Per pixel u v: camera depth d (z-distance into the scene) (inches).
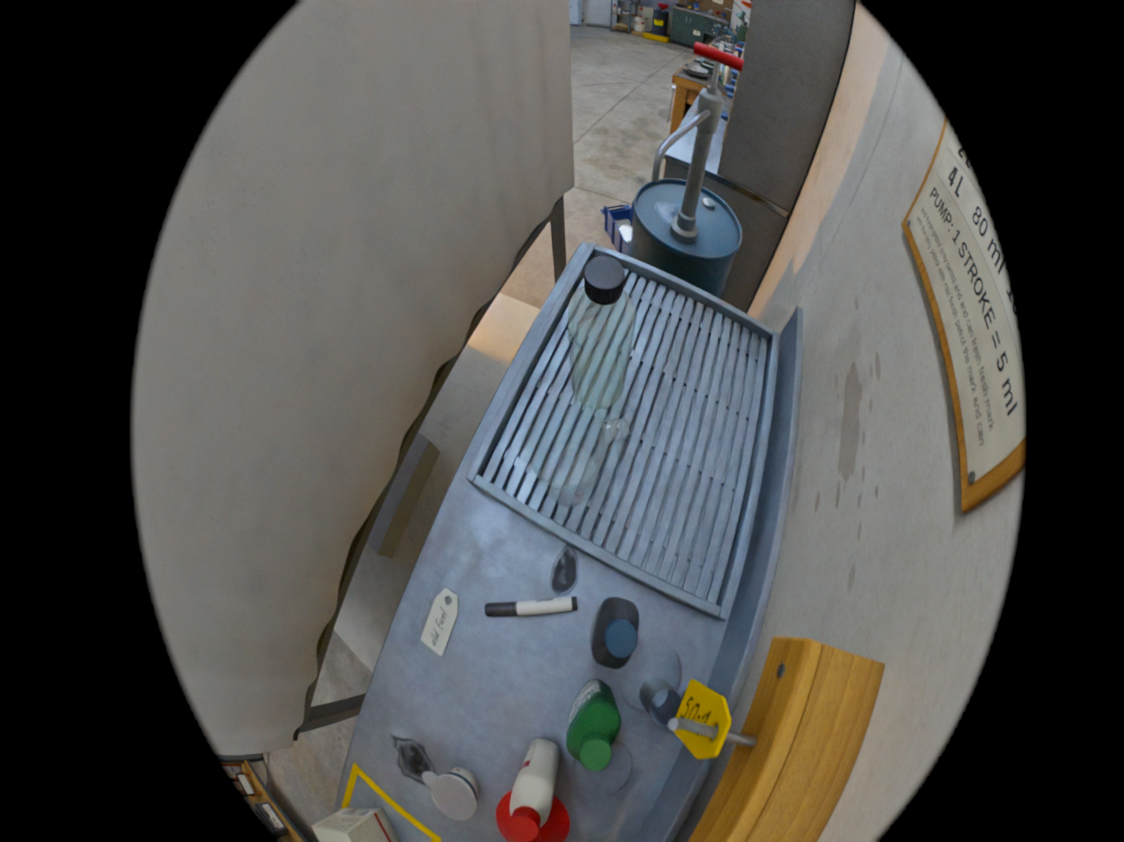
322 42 5.31
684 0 155.20
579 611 17.31
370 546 39.39
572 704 14.88
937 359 6.45
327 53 5.98
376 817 10.62
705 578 17.31
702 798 11.27
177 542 5.56
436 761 13.76
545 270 73.52
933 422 6.44
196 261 4.77
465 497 19.55
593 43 170.56
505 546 18.57
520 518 19.14
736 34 42.02
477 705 15.29
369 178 12.44
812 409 17.58
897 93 6.10
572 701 15.52
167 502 5.05
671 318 23.47
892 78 5.94
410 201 15.78
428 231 18.51
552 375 21.82
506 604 16.84
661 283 24.69
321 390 14.58
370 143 11.18
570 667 16.22
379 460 21.15
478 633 16.80
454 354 26.48
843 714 5.29
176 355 4.90
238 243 6.95
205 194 3.97
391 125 11.96
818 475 14.75
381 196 13.67
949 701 2.02
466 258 23.65
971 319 4.12
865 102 10.81
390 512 41.16
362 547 23.27
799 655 6.29
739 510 19.06
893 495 8.14
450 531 18.82
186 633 5.16
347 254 13.48
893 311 9.88
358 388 17.91
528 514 18.04
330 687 41.67
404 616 16.91
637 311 24.26
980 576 2.64
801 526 14.96
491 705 15.33
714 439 20.20
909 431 7.87
